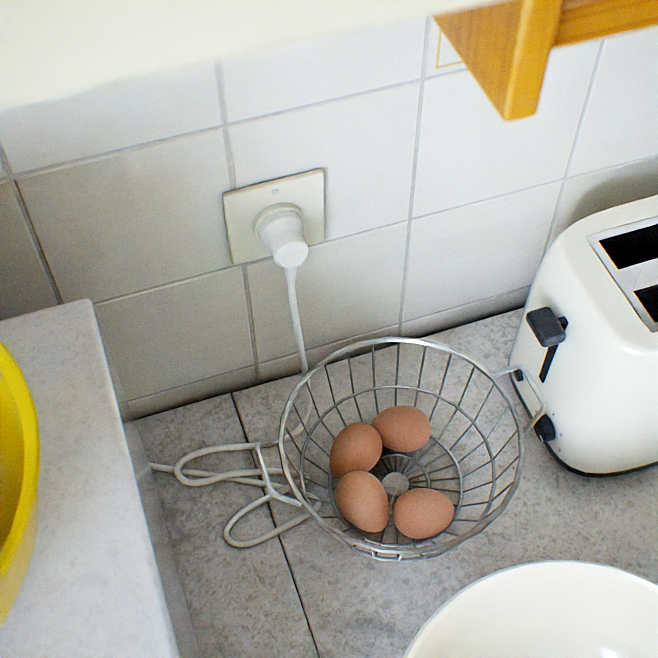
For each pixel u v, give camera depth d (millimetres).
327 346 898
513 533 799
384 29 620
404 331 924
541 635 706
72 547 510
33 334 596
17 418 461
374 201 754
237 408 877
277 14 201
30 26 183
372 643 744
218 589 771
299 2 200
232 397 887
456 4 215
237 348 850
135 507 524
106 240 686
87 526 517
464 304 924
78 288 716
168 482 831
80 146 611
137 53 196
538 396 758
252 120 645
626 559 784
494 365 904
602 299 712
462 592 650
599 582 668
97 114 595
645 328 695
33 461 417
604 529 801
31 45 187
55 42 188
